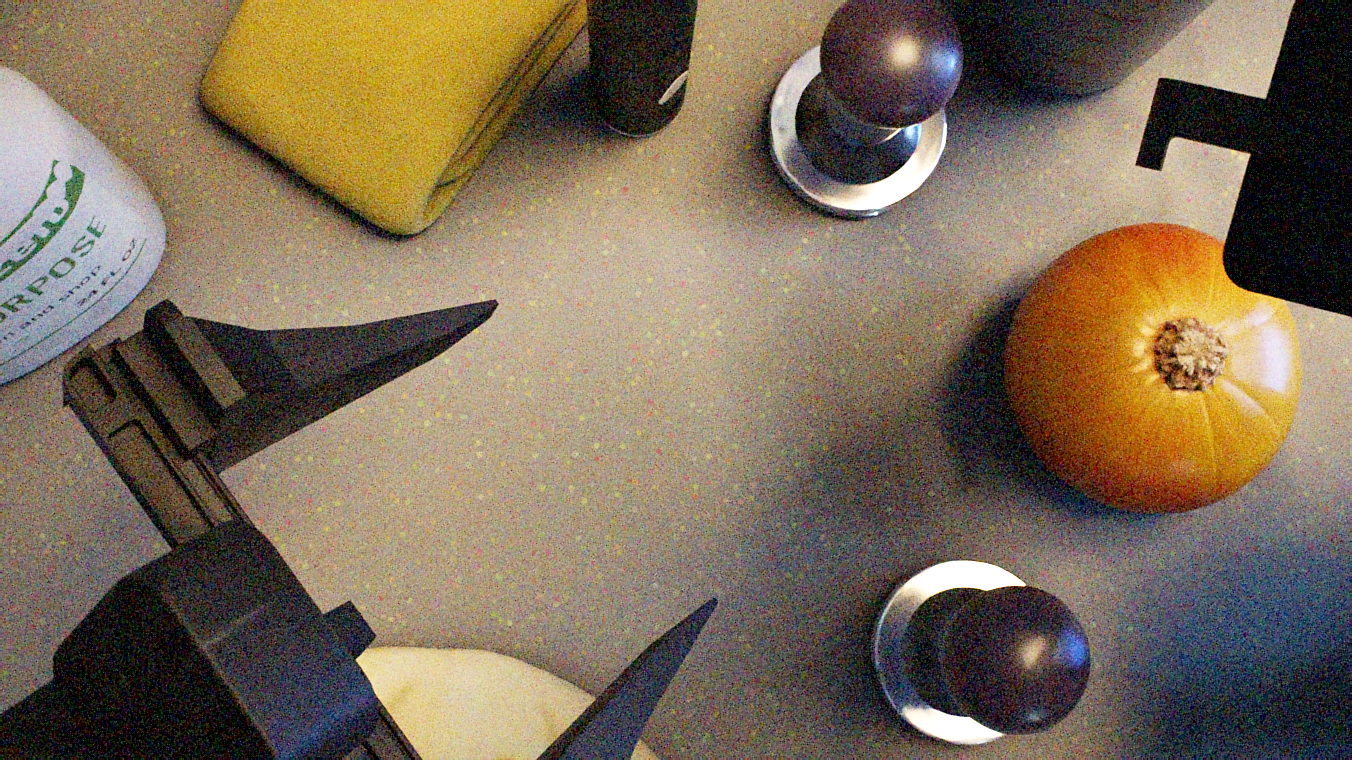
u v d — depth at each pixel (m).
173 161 0.607
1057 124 0.616
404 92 0.577
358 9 0.580
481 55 0.581
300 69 0.581
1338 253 0.349
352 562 0.596
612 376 0.604
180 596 0.315
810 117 0.596
